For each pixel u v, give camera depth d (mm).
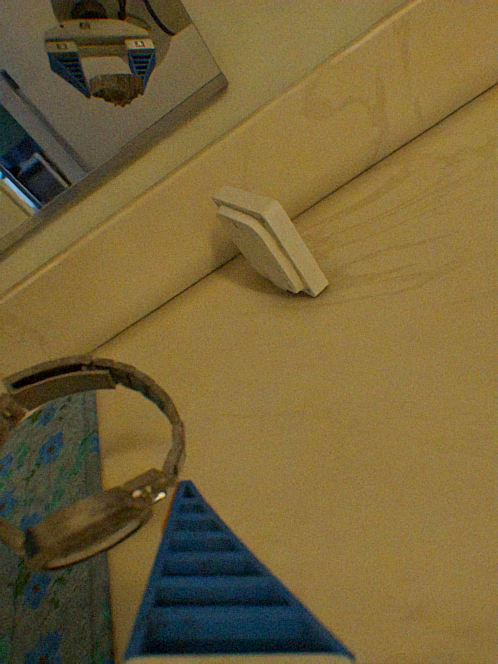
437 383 264
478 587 195
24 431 465
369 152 429
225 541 123
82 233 443
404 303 314
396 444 254
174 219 431
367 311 327
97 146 395
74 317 472
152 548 297
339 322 335
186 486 155
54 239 442
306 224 438
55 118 377
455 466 230
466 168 367
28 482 406
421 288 314
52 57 353
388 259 349
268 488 279
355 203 418
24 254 445
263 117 393
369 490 246
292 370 330
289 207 446
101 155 400
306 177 432
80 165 402
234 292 431
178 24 356
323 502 255
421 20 373
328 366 314
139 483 142
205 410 351
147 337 462
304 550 244
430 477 233
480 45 393
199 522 133
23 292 445
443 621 194
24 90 362
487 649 182
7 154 386
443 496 225
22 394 164
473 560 202
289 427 299
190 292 473
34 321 466
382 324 312
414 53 386
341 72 384
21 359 489
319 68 383
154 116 390
